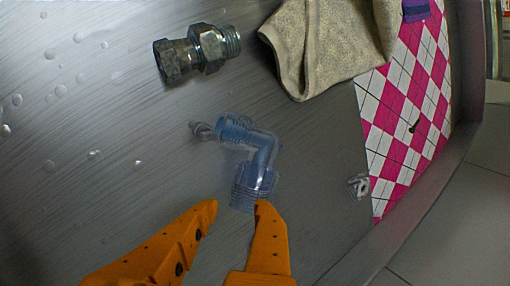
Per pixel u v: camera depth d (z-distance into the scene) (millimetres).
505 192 293
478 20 287
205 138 117
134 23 116
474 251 254
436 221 324
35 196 109
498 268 215
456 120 404
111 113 124
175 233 89
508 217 259
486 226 271
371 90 230
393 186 309
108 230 139
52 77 101
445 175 324
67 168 117
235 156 173
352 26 166
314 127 203
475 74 344
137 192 143
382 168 280
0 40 79
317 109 200
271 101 175
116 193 136
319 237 251
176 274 81
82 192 125
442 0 268
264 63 164
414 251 302
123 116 128
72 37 101
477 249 253
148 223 152
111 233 140
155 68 130
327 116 208
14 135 96
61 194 118
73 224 126
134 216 146
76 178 121
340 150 229
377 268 257
